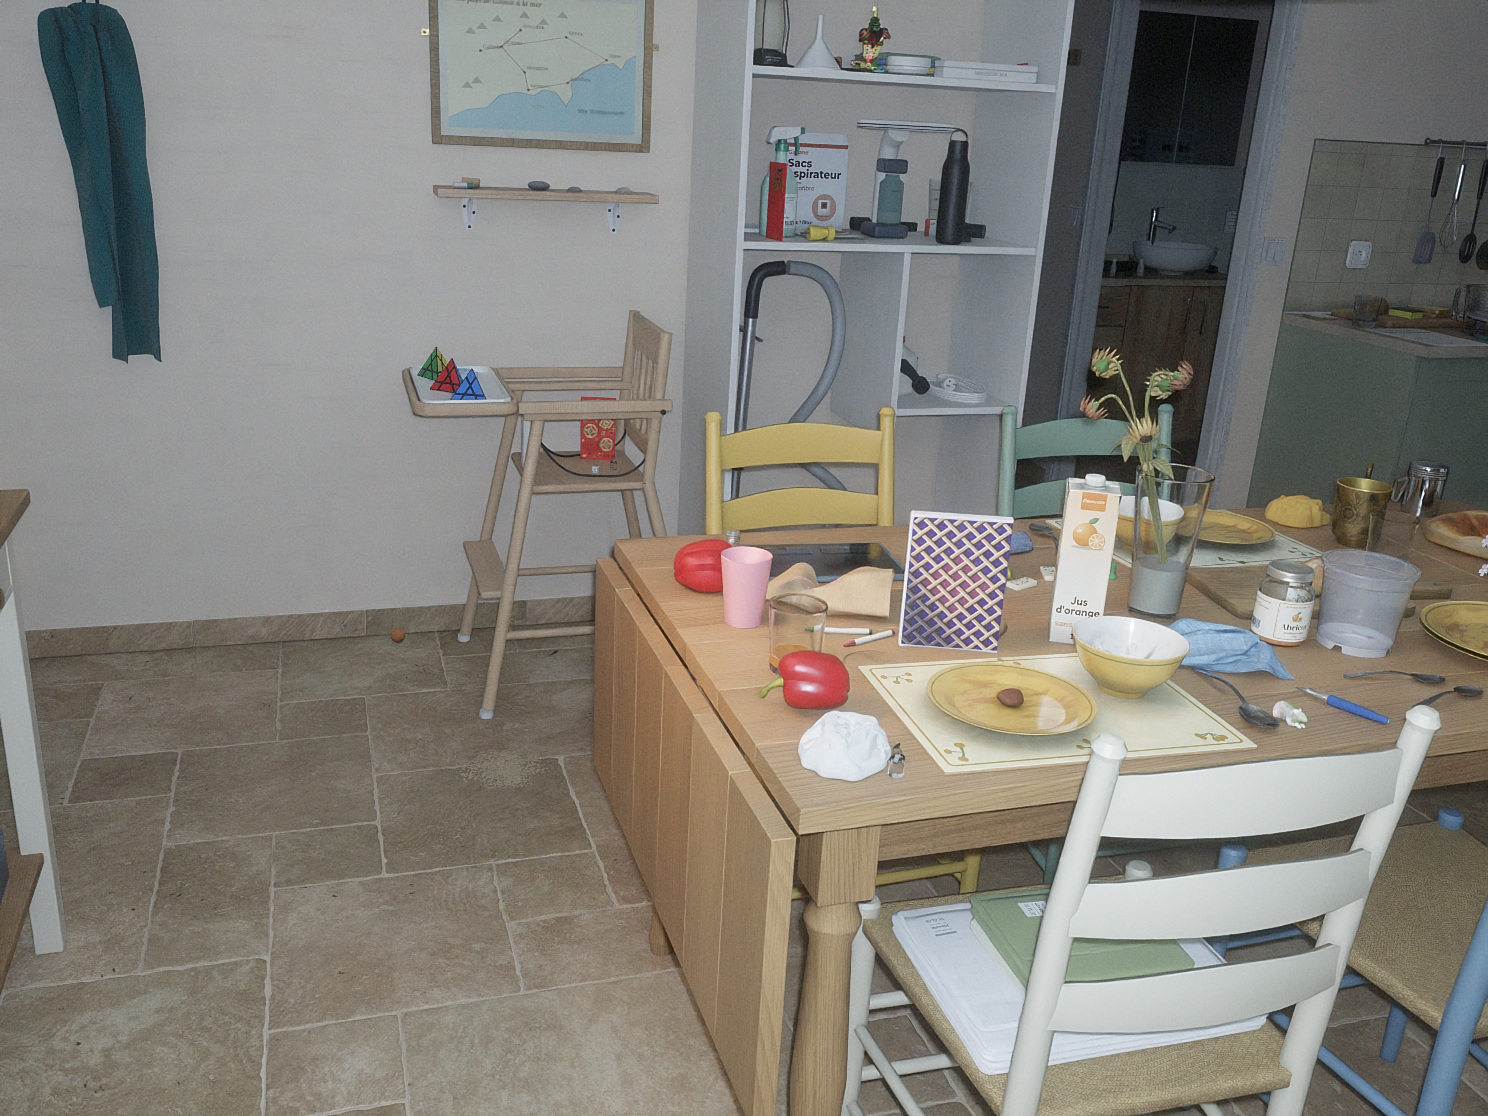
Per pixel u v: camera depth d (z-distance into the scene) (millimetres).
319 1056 2050
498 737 3099
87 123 2936
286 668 3402
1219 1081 1449
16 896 2071
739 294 3180
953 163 3285
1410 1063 2169
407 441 3496
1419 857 1938
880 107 3588
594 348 3567
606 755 2161
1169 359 6184
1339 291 4243
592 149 3373
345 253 3293
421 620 3661
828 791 1391
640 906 2480
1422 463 2536
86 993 2162
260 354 3310
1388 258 4259
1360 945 1710
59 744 2955
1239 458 4355
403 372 3261
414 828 2698
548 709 3255
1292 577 1822
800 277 3680
